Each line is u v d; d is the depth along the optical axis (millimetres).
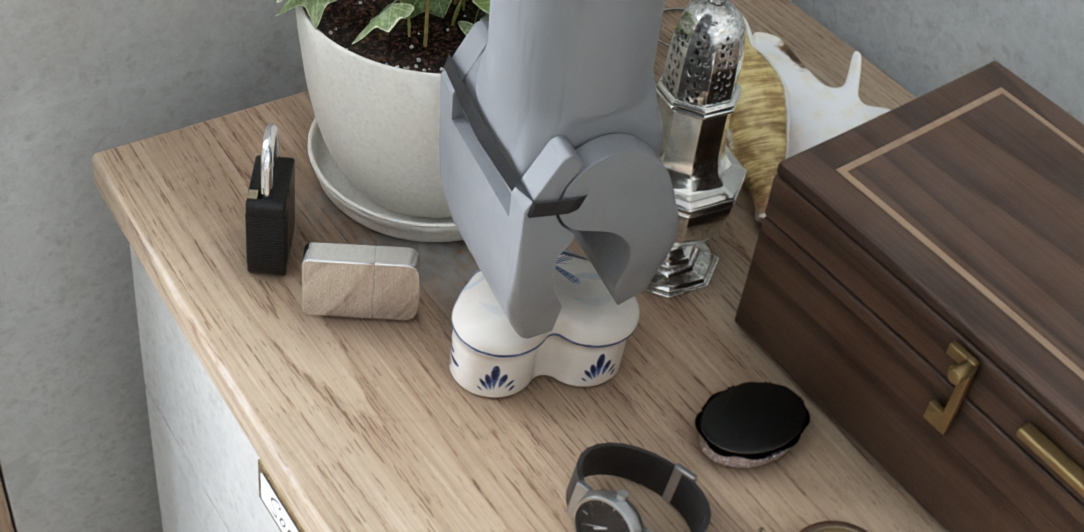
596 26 486
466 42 571
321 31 711
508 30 508
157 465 926
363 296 673
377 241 732
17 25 808
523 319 576
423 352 666
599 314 627
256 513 722
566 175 516
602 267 595
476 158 563
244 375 652
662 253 579
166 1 851
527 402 639
